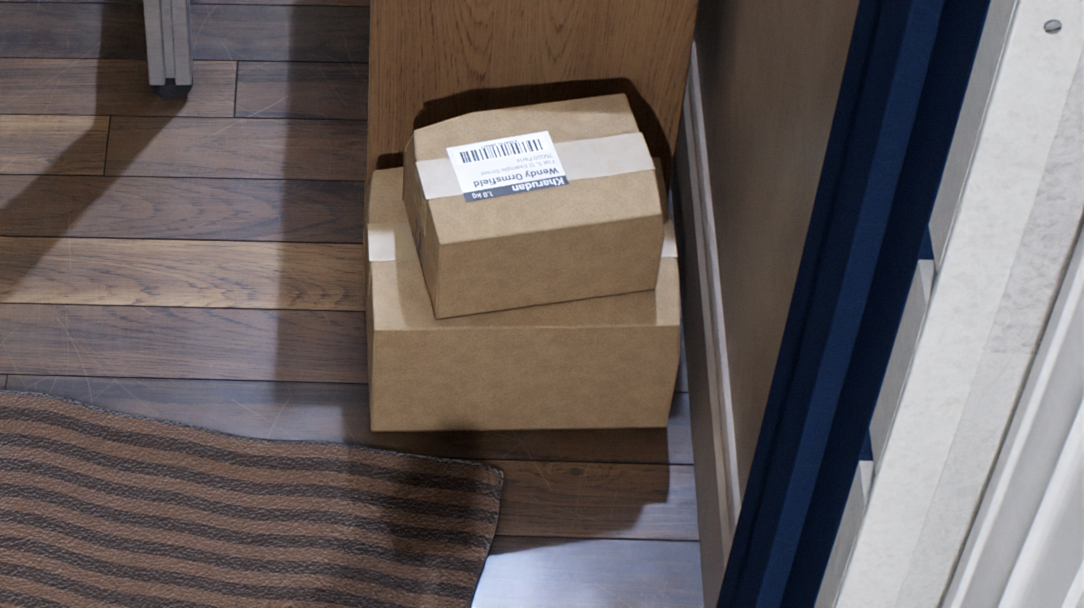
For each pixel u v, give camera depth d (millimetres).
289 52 2717
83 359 2464
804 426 1286
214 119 2659
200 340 2469
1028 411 1125
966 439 1194
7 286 2531
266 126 2648
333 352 2448
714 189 2339
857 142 1157
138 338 2476
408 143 2287
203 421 2405
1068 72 945
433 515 2310
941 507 1241
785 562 1387
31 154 2644
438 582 2261
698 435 2308
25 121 2676
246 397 2420
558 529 2300
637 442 2355
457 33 2329
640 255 2221
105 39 2748
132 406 2422
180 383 2436
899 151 1113
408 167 2290
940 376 1105
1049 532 1130
